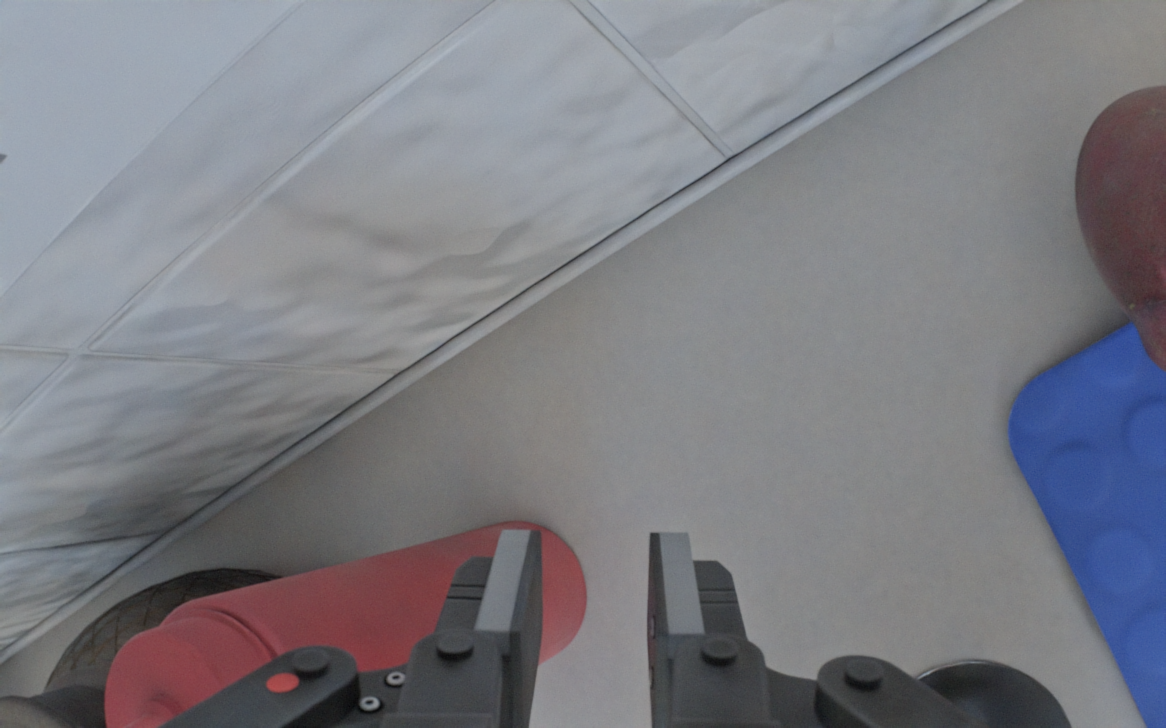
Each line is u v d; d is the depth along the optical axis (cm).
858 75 29.1
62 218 14.8
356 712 11.2
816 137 30.2
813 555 29.8
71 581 39.1
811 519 29.8
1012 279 27.9
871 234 29.5
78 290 18.8
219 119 16.2
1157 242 20.6
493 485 34.0
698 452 31.3
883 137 29.4
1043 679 26.9
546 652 29.9
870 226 29.5
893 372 29.1
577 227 30.2
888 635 28.8
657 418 31.8
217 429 31.0
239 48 13.5
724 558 30.8
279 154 18.3
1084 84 27.1
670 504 31.6
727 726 9.6
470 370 34.5
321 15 15.1
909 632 28.5
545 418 33.3
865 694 10.9
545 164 24.8
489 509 34.0
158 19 12.0
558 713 32.7
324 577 22.1
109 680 18.0
